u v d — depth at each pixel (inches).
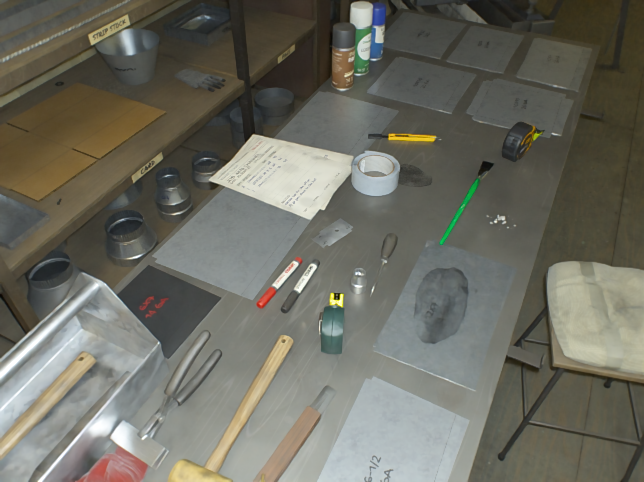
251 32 103.17
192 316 38.67
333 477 30.65
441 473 30.83
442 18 76.99
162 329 37.85
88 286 31.47
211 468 29.93
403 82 63.43
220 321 38.54
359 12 59.63
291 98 116.86
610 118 125.65
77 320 37.27
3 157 73.42
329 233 45.00
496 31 73.76
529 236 44.90
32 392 34.42
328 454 31.64
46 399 32.98
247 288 40.70
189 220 46.20
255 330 37.98
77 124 79.40
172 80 89.61
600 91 134.63
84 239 89.54
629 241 96.33
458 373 35.49
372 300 39.96
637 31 160.20
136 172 72.82
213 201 47.93
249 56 95.95
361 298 40.09
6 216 65.29
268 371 34.58
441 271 41.98
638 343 51.36
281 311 38.95
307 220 46.17
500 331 37.98
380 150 53.68
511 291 40.62
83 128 78.62
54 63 56.06
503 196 48.61
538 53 68.98
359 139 54.97
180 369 32.32
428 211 47.12
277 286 40.19
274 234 44.92
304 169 51.25
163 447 30.81
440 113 58.68
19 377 34.14
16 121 79.89
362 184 48.16
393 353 36.59
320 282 41.21
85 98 84.74
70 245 88.52
